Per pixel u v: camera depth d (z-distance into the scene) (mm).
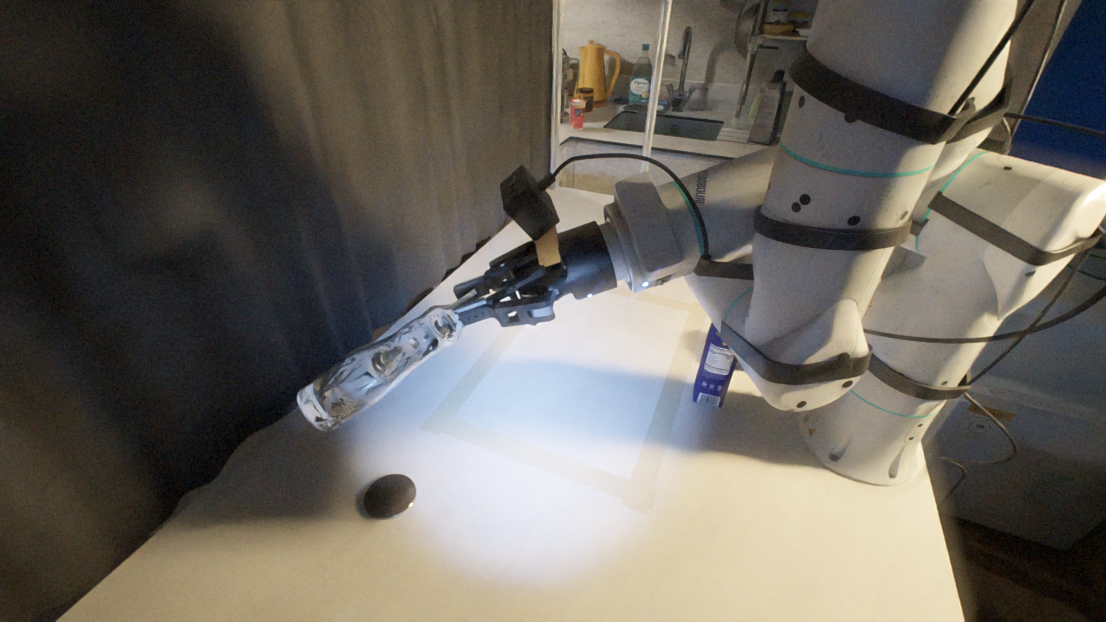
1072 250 464
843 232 354
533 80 1290
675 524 623
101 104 466
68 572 530
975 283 503
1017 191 463
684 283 1093
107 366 525
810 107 336
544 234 461
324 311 792
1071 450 1299
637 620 531
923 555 593
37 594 518
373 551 591
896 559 589
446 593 552
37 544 497
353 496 651
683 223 463
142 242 533
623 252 481
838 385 446
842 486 671
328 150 729
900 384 594
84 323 495
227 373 667
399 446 719
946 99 299
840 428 679
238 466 687
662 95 2321
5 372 446
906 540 609
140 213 522
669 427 753
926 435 1468
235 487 660
